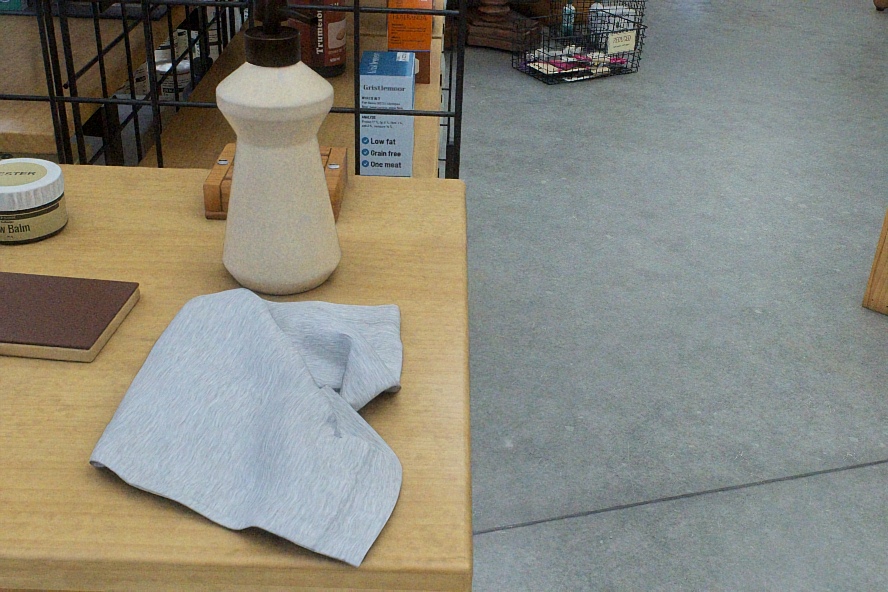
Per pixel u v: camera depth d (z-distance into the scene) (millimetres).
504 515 1755
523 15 4934
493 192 2999
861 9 5338
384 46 1416
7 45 1064
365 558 433
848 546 1720
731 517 1773
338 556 426
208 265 661
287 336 531
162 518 449
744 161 3305
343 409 508
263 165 594
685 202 2989
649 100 3833
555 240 2728
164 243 687
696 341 2293
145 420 488
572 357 2213
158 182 778
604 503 1793
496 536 1708
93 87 954
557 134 3462
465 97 3778
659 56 4379
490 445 1927
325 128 1115
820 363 2231
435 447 502
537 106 3718
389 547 439
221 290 633
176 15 1217
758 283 2554
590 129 3520
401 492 471
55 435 498
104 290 605
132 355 564
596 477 1855
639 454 1920
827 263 2669
